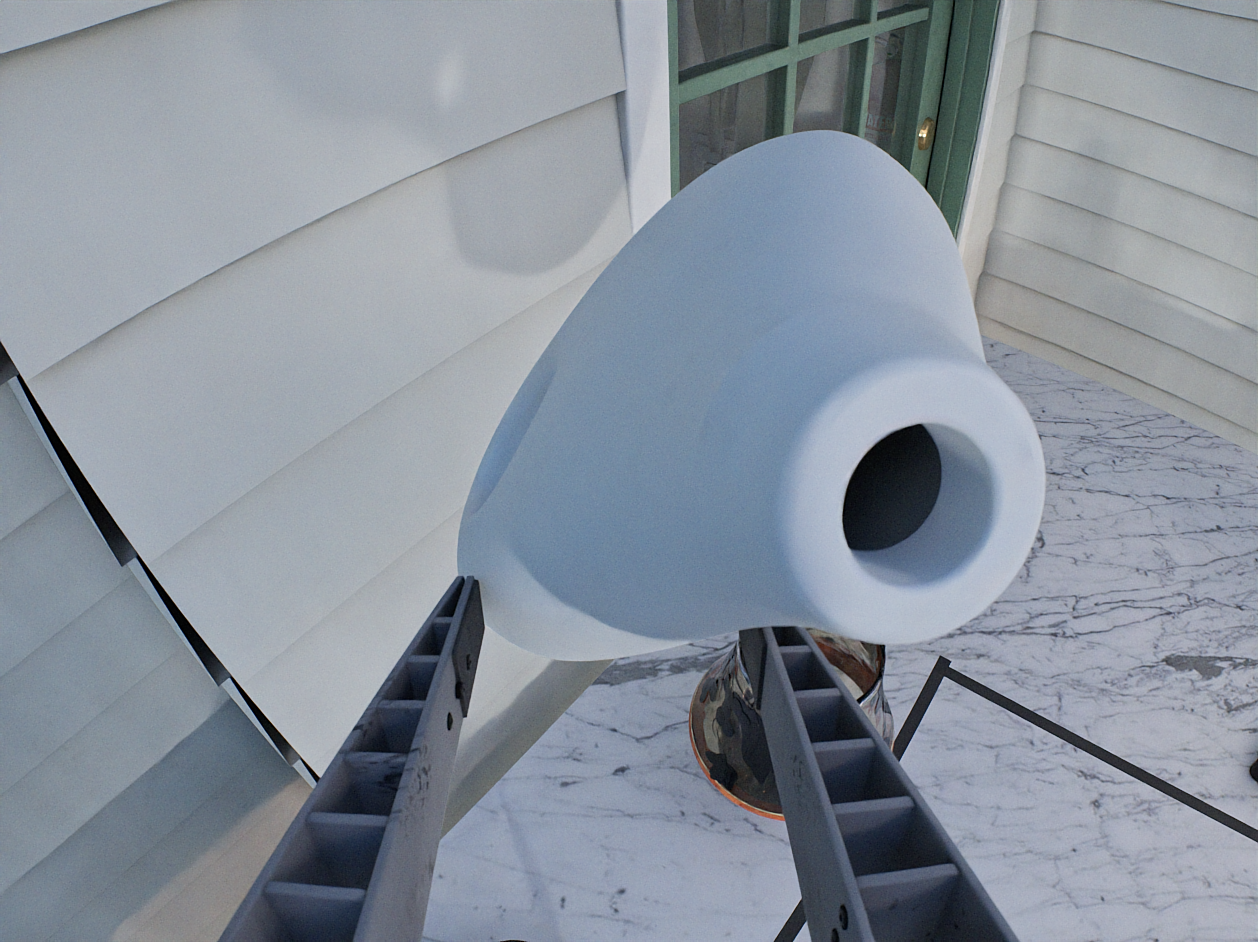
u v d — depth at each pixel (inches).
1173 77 44.19
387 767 4.52
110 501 11.88
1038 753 24.04
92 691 24.53
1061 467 34.52
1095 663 26.46
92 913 27.84
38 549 21.11
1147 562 29.86
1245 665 25.43
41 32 7.83
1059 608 28.52
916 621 2.73
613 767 24.87
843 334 2.78
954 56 43.89
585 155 18.26
